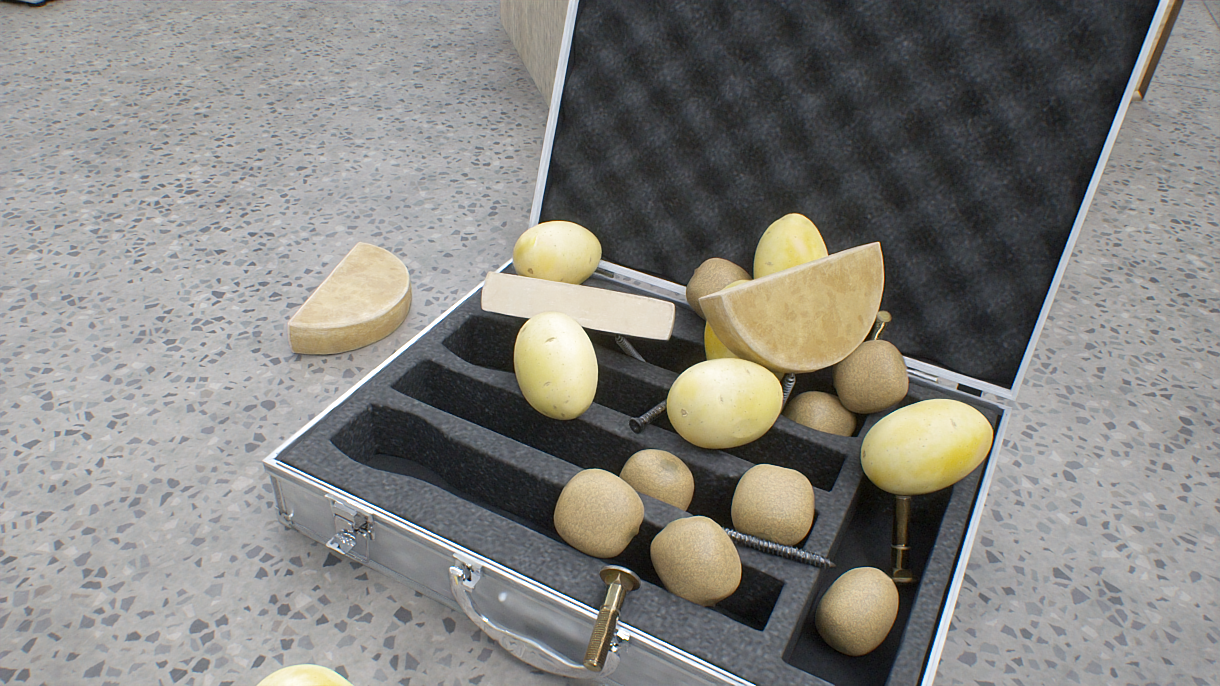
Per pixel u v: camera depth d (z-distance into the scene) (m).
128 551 0.587
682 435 0.590
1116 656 0.557
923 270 0.670
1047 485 0.670
